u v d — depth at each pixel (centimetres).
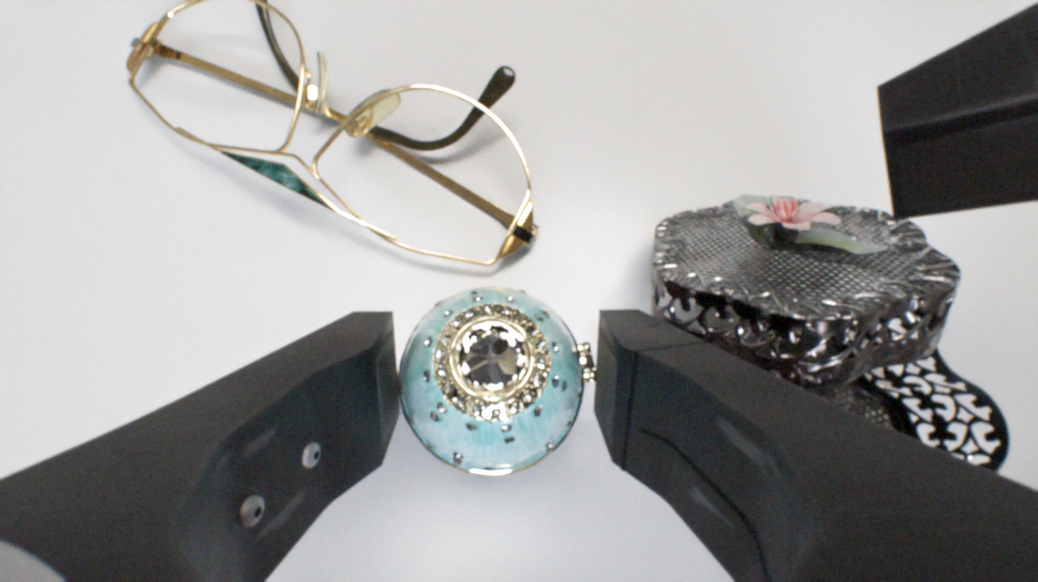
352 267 15.7
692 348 9.0
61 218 15.9
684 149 17.1
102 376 14.6
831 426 6.6
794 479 5.6
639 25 18.5
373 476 14.1
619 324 10.2
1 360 14.7
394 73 17.7
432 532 13.7
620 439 9.7
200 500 5.6
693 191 16.7
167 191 16.3
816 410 7.0
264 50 17.8
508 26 18.3
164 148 16.7
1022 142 6.8
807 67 18.2
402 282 15.6
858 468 5.8
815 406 7.1
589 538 13.8
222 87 17.4
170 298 15.3
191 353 14.9
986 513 5.1
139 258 15.6
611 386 9.8
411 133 17.0
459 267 15.8
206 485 5.8
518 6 18.6
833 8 18.9
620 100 17.6
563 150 17.0
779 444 6.2
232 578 6.4
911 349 10.7
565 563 13.6
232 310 15.3
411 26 18.2
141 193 16.2
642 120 17.4
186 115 17.0
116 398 14.5
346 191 16.4
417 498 14.0
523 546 13.7
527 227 15.2
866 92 17.9
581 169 16.8
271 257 15.7
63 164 16.4
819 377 10.4
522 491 14.1
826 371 10.4
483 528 13.8
